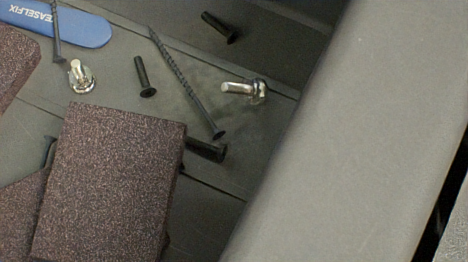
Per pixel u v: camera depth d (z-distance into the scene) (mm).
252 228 323
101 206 547
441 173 333
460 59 345
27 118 629
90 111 563
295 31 649
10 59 617
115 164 554
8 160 617
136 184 552
